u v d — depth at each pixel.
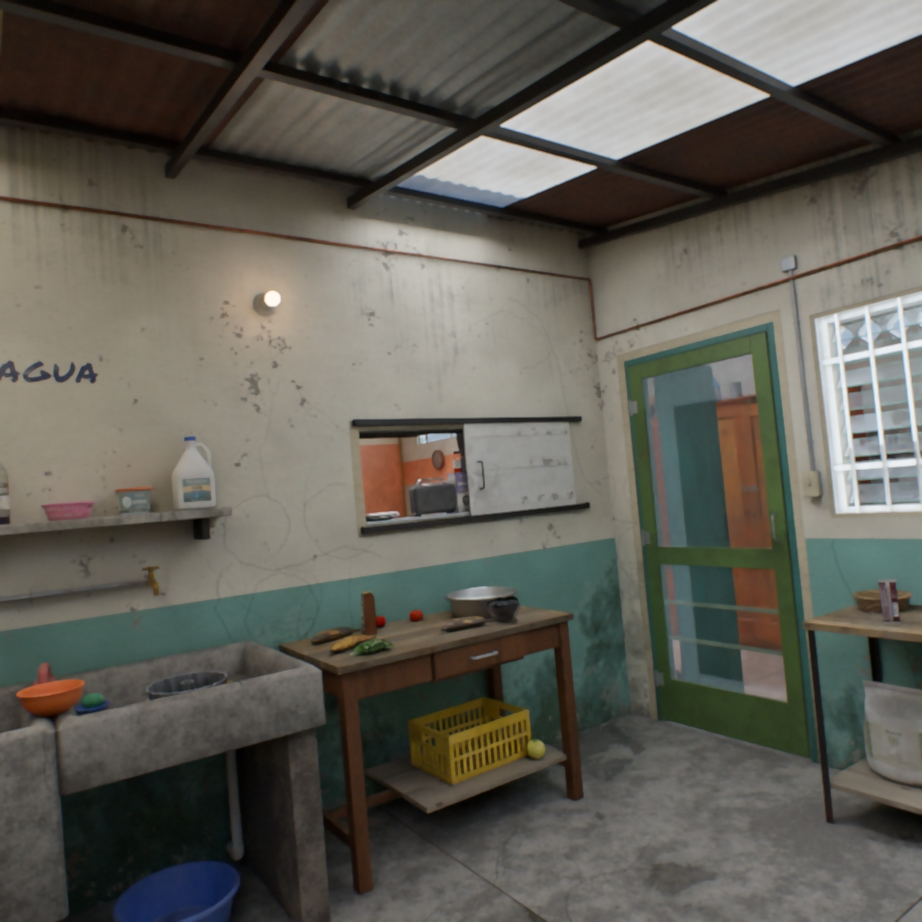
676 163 3.091
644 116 2.632
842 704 3.113
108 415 2.701
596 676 4.023
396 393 3.436
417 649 2.663
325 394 3.223
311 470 3.153
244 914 2.408
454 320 3.671
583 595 4.020
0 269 2.537
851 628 2.567
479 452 3.667
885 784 2.617
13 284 2.557
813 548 3.194
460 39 2.060
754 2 1.909
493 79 2.307
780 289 3.267
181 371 2.870
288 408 3.116
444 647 2.731
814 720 3.229
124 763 1.980
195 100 2.441
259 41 1.915
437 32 2.021
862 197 2.944
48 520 2.478
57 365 2.616
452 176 3.228
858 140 2.868
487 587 3.462
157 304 2.838
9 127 2.590
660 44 2.011
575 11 1.927
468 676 3.531
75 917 2.468
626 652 4.167
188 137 2.566
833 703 3.146
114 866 2.578
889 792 2.551
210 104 2.320
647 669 4.045
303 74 2.207
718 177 3.270
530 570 3.815
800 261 3.181
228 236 3.028
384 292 3.446
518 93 2.296
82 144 2.728
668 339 3.811
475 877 2.524
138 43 1.958
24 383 2.551
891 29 2.047
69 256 2.670
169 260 2.880
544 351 4.010
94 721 1.951
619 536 4.172
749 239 3.385
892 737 2.622
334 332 3.275
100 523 2.489
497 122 2.417
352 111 2.521
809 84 2.358
